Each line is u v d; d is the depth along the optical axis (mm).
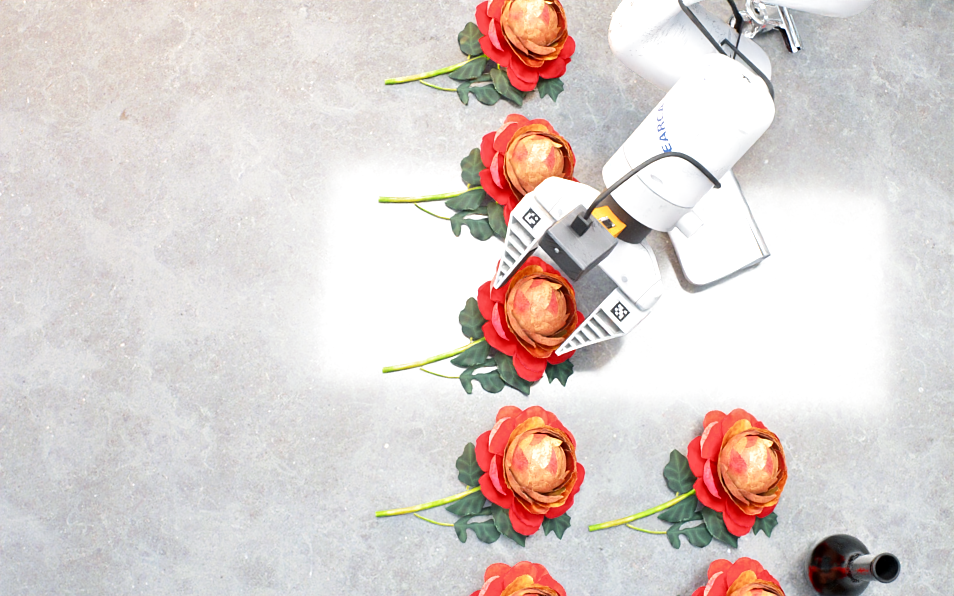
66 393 1026
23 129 1084
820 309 1048
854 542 947
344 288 1050
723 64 827
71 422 1020
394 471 1013
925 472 1014
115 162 1077
